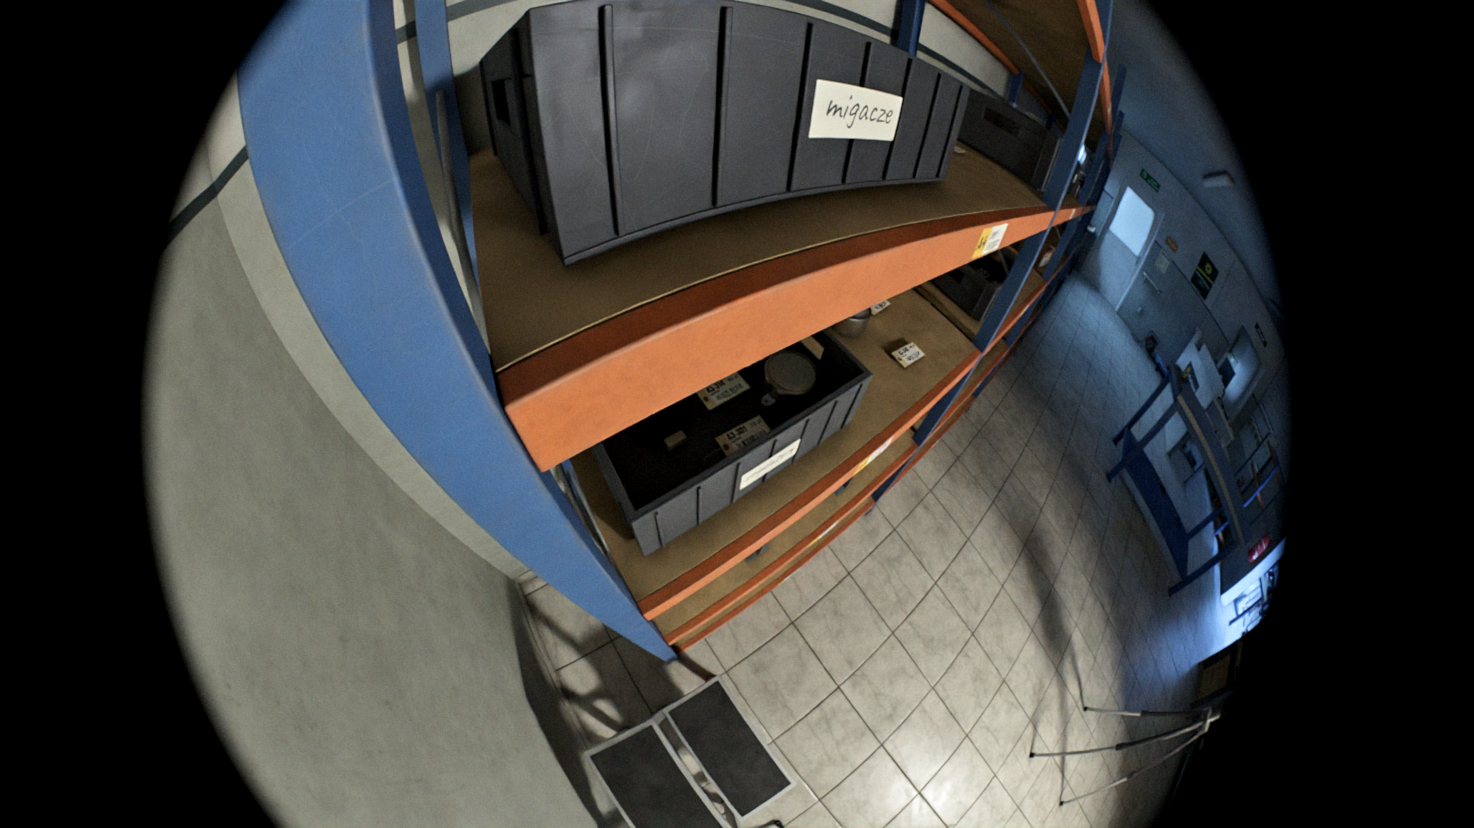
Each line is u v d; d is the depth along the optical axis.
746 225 0.200
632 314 0.150
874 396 0.669
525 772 0.501
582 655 1.131
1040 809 0.578
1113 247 3.060
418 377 0.088
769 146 0.175
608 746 0.640
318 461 0.348
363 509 0.453
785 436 0.479
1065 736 0.774
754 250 0.183
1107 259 3.262
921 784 0.837
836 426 0.587
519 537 0.172
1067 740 0.756
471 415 0.110
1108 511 1.467
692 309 0.153
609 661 1.131
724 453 0.571
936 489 1.575
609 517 0.515
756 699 1.084
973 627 1.193
